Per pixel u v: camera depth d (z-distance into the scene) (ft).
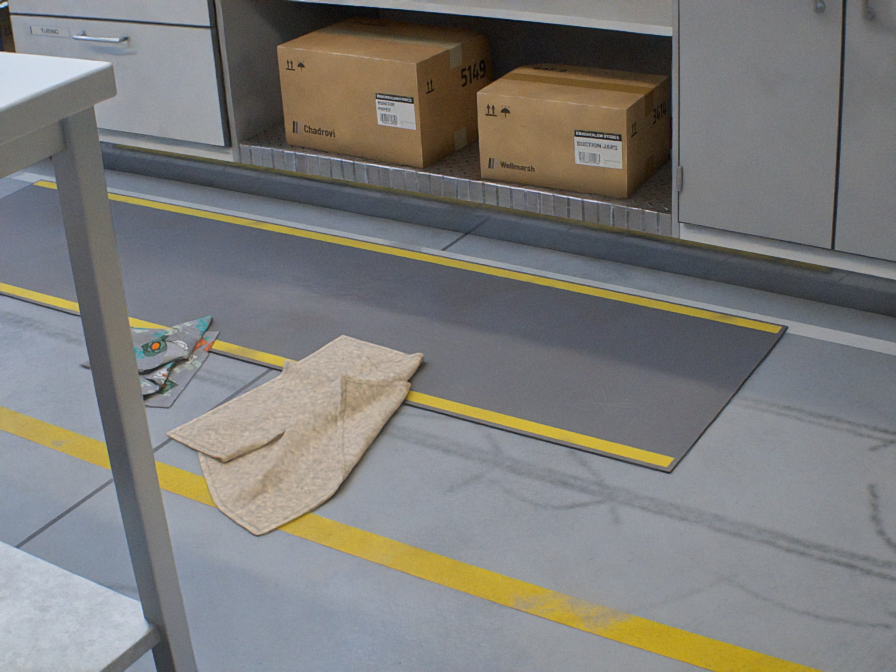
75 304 9.394
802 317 8.589
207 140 10.860
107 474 7.414
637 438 7.398
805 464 7.077
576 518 6.794
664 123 9.627
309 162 10.464
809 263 8.688
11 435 7.850
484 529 6.761
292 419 7.628
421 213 10.257
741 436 7.372
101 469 7.464
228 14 10.368
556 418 7.643
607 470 7.165
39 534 6.917
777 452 7.202
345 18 11.656
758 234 8.586
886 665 5.613
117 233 10.527
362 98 10.022
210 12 10.292
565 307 8.883
